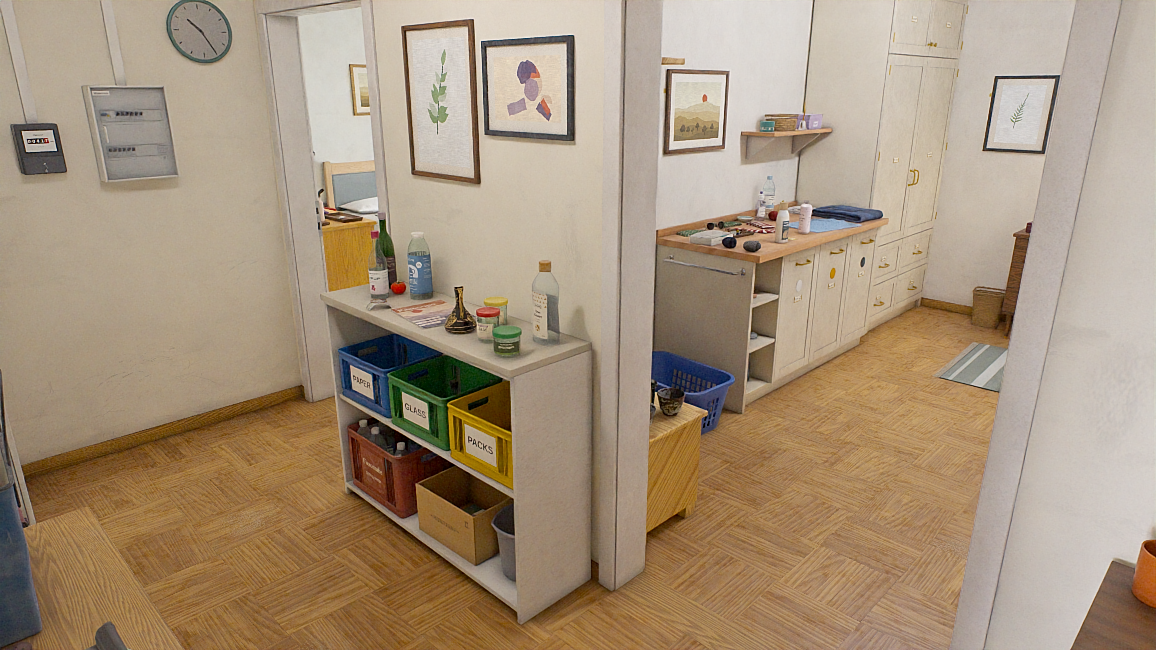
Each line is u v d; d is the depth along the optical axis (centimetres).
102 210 324.7
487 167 252.5
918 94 487.1
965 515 299.0
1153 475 135.1
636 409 239.3
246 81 355.9
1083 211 133.7
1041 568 152.7
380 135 293.7
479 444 234.5
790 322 409.4
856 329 478.7
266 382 396.8
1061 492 146.7
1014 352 145.7
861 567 266.4
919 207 533.1
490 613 242.8
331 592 252.7
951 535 285.6
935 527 290.8
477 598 249.9
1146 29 121.9
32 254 310.0
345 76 672.4
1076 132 130.5
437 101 263.1
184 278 355.3
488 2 233.7
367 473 297.9
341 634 233.5
